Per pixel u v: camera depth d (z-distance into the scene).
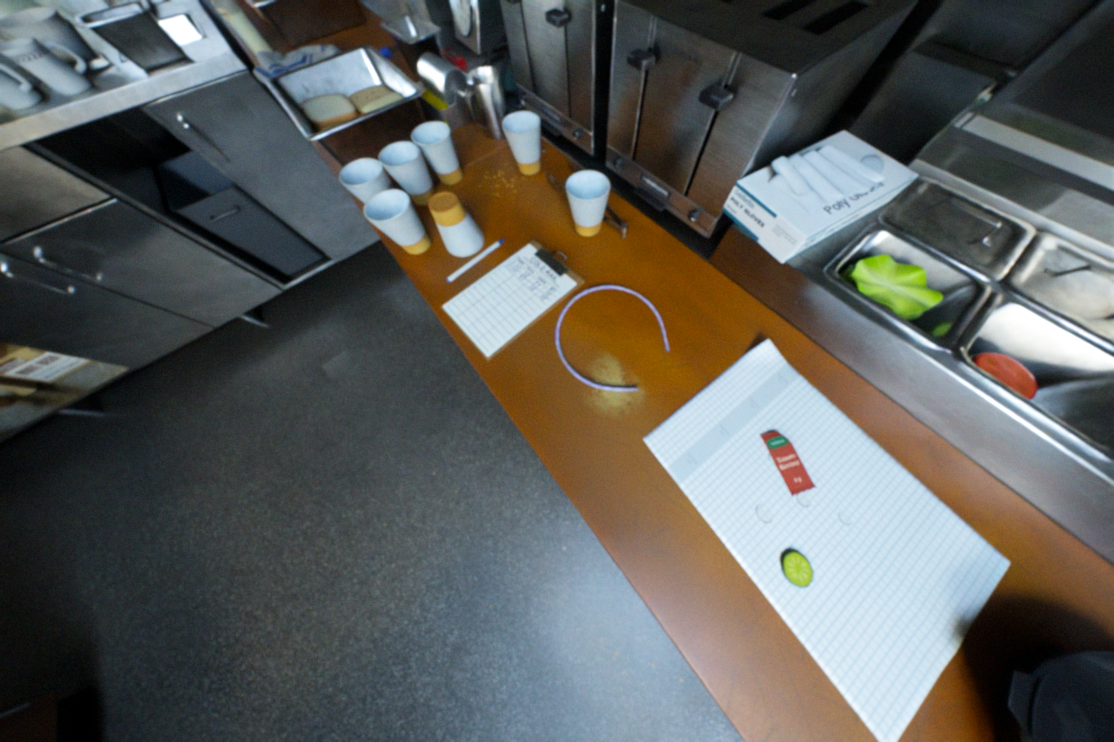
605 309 0.470
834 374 0.414
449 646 0.957
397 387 1.341
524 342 0.448
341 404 1.313
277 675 0.938
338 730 0.883
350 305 1.540
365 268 1.645
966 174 0.428
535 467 1.181
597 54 0.458
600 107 0.533
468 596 1.011
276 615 1.003
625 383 0.416
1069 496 0.309
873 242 0.427
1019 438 0.312
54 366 1.194
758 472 0.363
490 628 0.974
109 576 1.062
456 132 0.686
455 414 1.281
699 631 0.302
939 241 0.402
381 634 0.975
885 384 0.392
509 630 0.970
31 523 1.142
